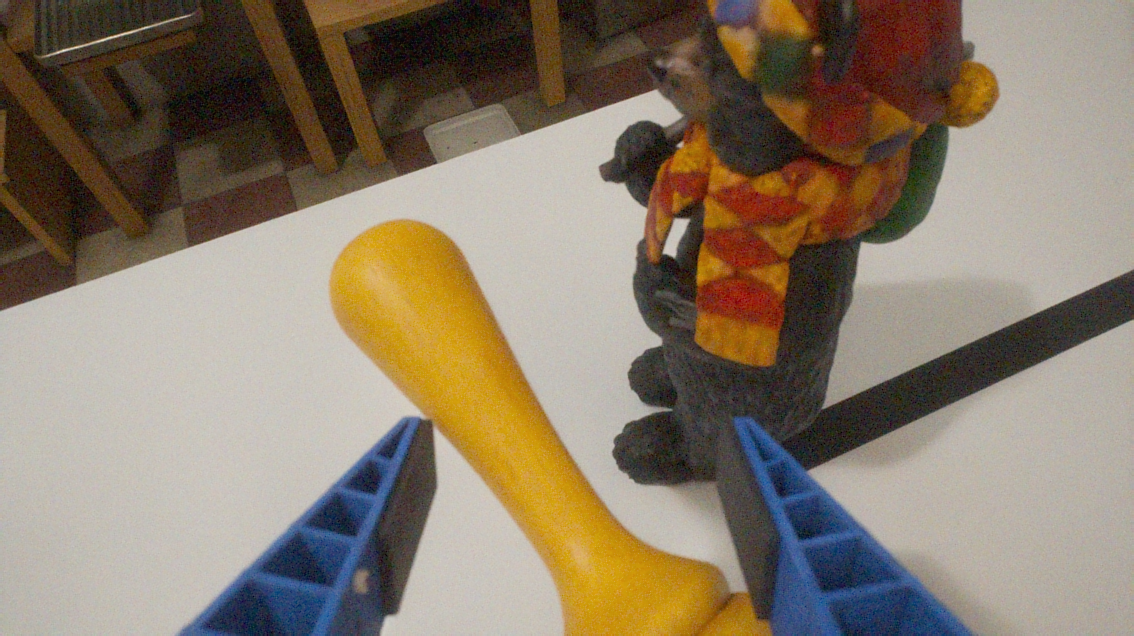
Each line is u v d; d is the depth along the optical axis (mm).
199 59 1579
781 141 141
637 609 107
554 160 363
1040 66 376
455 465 272
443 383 124
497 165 364
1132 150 338
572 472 122
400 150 1465
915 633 86
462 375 124
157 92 1595
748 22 130
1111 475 251
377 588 100
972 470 256
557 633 235
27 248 1383
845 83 128
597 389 286
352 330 131
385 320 126
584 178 354
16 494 278
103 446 288
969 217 322
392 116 1530
